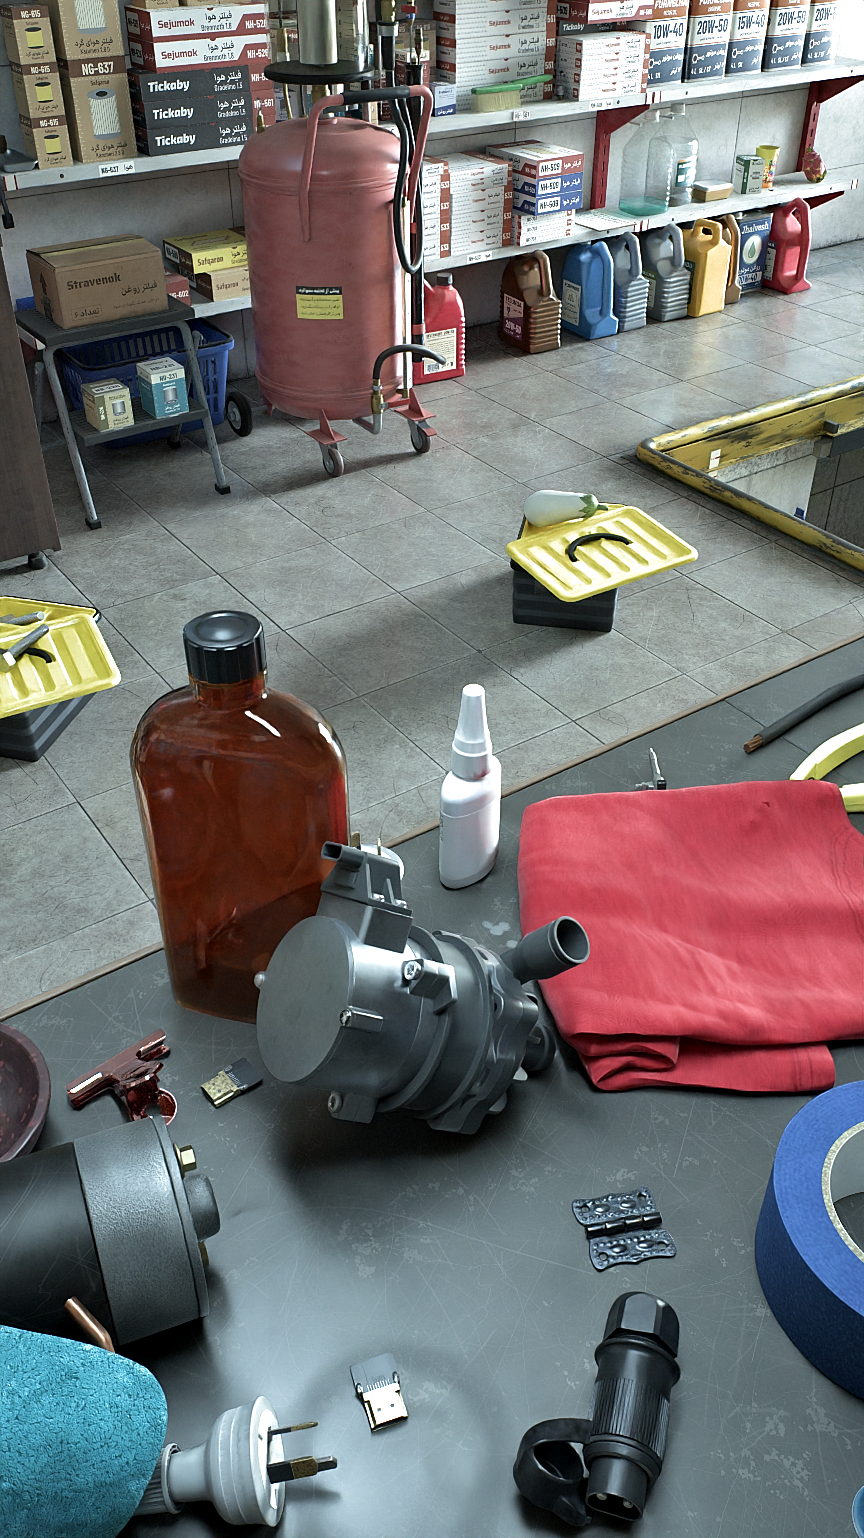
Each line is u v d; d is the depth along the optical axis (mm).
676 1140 555
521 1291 498
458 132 3750
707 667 2463
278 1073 505
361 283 2961
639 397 3628
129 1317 443
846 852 705
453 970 508
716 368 3822
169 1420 458
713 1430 455
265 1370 472
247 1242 515
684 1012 581
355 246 2906
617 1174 541
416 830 726
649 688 2405
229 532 2933
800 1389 467
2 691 2110
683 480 3135
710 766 776
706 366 3836
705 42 3892
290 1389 467
